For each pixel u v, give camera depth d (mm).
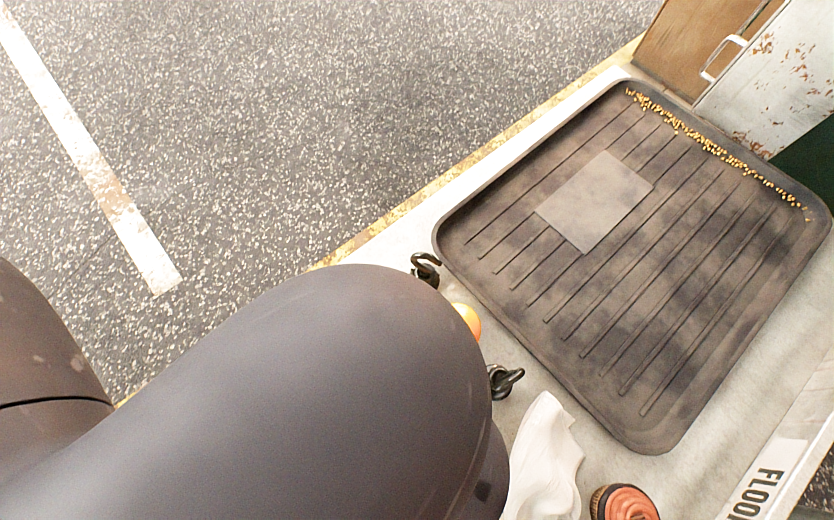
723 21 1510
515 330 488
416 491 71
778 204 603
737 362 503
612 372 487
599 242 564
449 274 540
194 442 64
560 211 581
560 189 598
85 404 95
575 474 443
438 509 75
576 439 458
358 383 74
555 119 667
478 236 561
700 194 604
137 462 62
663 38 1709
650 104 680
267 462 64
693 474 447
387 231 565
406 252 552
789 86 563
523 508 371
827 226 569
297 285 94
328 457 66
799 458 409
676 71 1748
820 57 519
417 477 72
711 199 603
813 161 746
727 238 574
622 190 601
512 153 633
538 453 397
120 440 66
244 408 68
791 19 519
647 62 1823
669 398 477
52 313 114
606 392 477
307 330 79
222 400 69
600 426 465
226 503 60
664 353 500
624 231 573
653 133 655
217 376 72
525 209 583
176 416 67
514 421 464
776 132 608
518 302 522
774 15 531
